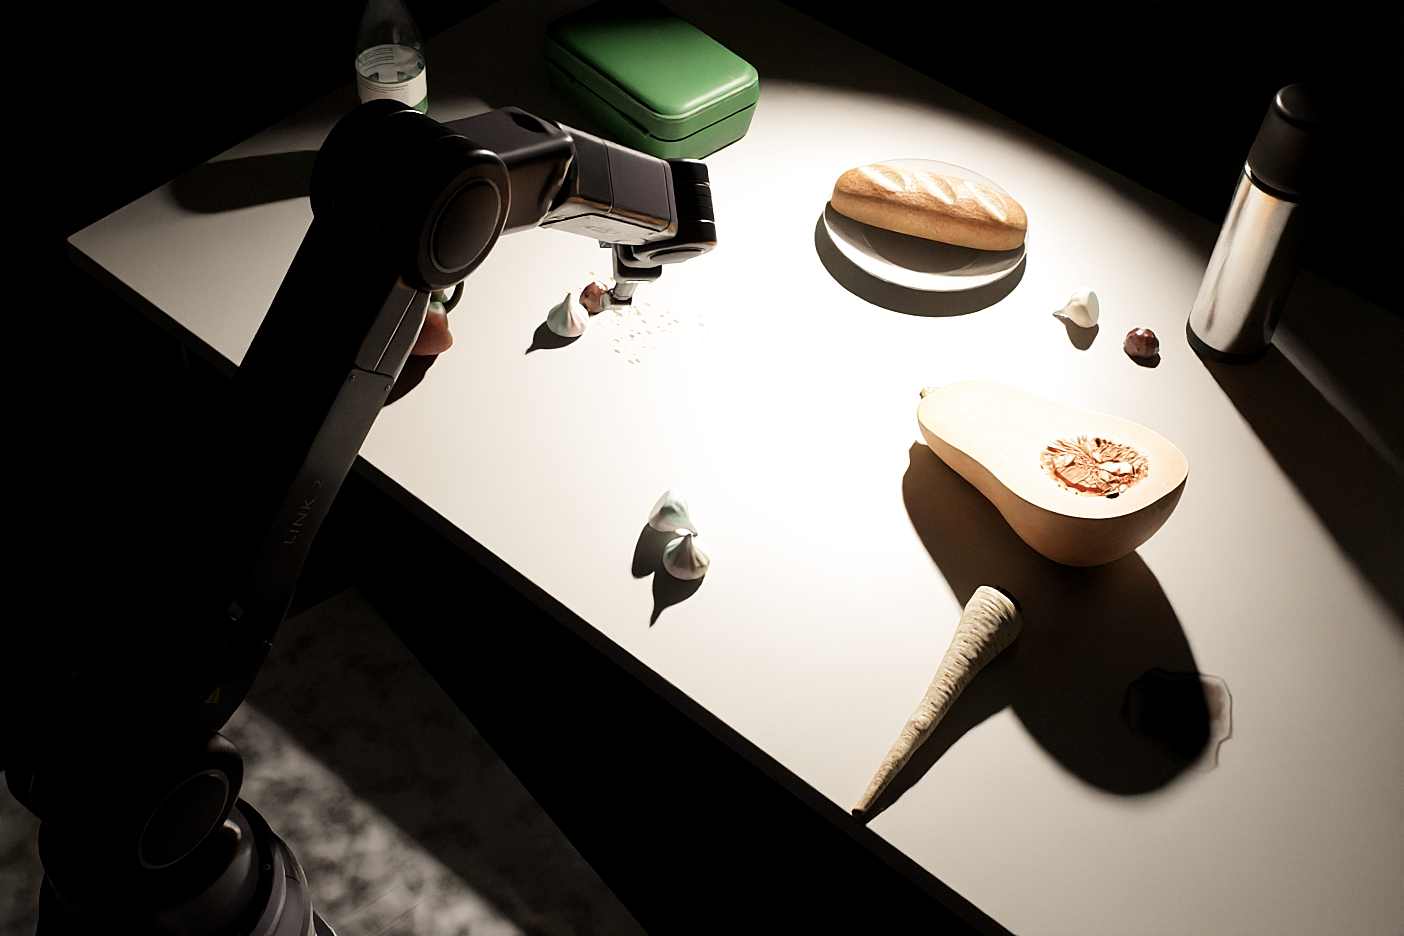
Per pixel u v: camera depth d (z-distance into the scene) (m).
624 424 1.505
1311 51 2.639
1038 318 1.634
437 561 2.324
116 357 2.545
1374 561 1.454
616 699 2.192
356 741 1.400
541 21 1.915
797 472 1.480
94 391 2.495
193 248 1.623
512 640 2.244
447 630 2.248
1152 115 2.333
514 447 1.478
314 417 0.906
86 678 0.941
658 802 2.094
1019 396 1.481
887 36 3.168
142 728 0.926
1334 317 1.663
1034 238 1.714
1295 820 1.276
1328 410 1.575
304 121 1.765
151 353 2.555
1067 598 1.405
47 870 0.992
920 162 1.756
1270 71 2.702
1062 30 2.914
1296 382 1.597
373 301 0.899
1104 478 1.369
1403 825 1.279
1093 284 1.673
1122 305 1.655
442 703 1.430
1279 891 1.235
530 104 1.810
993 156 1.801
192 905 0.993
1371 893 1.238
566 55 1.766
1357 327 1.655
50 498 2.355
